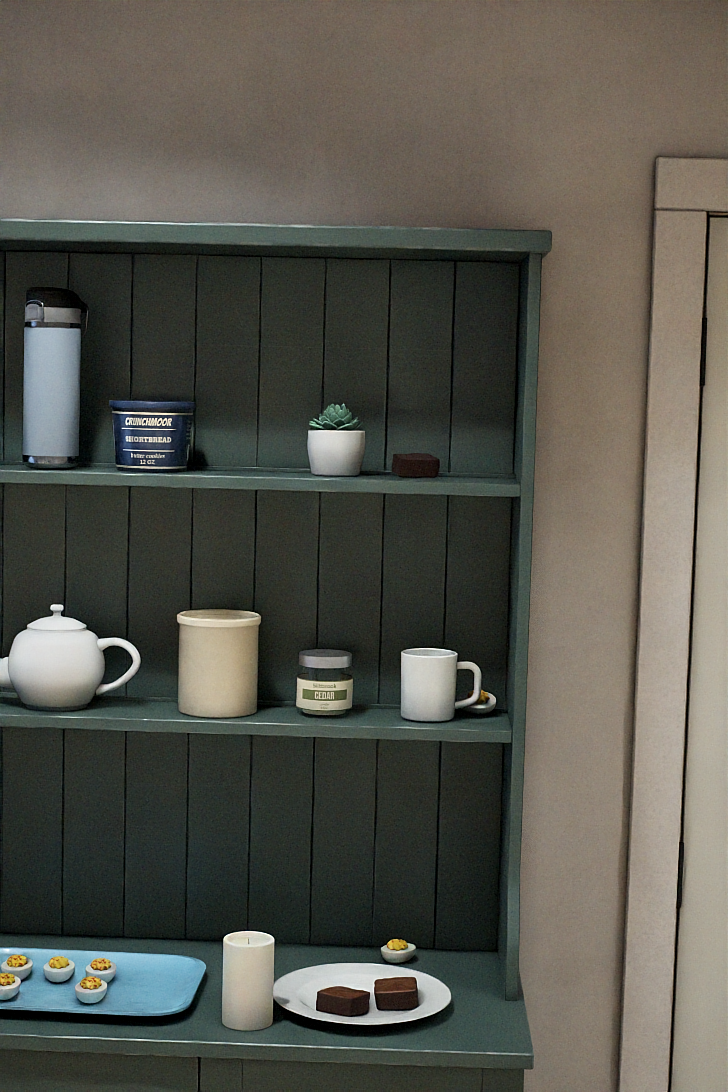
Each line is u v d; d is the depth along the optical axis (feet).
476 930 9.099
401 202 8.873
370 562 8.941
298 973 8.509
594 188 8.835
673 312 8.827
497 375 8.833
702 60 8.759
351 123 8.845
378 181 8.867
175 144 8.884
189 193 8.904
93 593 9.003
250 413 8.892
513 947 8.351
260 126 8.862
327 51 8.816
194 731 8.451
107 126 8.887
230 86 8.848
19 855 9.144
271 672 9.010
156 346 8.877
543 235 8.070
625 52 8.768
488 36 8.783
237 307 8.845
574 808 9.130
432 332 8.824
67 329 8.414
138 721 8.456
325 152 8.863
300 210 8.894
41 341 8.393
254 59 8.832
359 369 8.853
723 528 8.984
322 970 8.568
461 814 9.046
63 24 8.847
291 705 8.876
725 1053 9.237
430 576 8.938
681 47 8.756
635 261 8.862
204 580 8.978
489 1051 7.737
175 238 8.127
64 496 8.963
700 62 8.760
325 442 8.447
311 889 9.112
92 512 8.965
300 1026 7.980
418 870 9.080
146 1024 7.953
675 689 9.002
